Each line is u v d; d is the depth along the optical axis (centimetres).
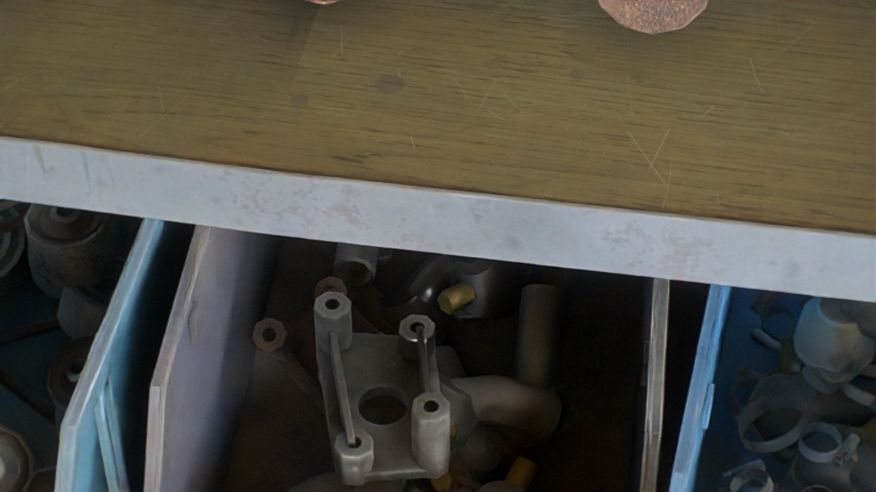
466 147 84.6
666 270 83.4
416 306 149.6
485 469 139.9
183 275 128.9
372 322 147.2
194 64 88.5
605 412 150.2
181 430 128.4
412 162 84.0
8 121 85.9
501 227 83.3
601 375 152.7
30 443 148.0
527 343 144.5
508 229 83.4
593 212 81.8
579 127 85.2
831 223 80.9
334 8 91.2
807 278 82.2
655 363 123.9
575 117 85.7
